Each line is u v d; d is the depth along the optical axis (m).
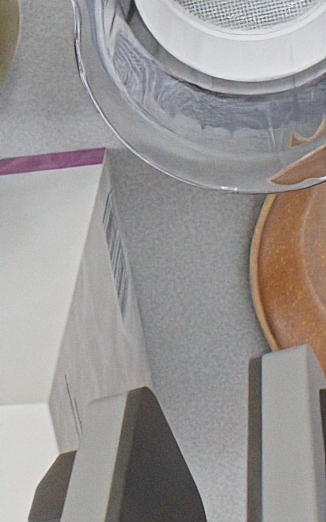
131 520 0.114
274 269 0.413
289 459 0.108
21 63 0.415
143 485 0.121
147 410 0.130
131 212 0.430
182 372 0.453
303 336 0.422
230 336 0.443
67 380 0.307
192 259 0.433
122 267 0.419
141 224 0.431
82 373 0.327
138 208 0.429
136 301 0.440
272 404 0.118
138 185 0.426
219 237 0.428
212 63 0.356
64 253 0.351
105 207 0.400
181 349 0.449
